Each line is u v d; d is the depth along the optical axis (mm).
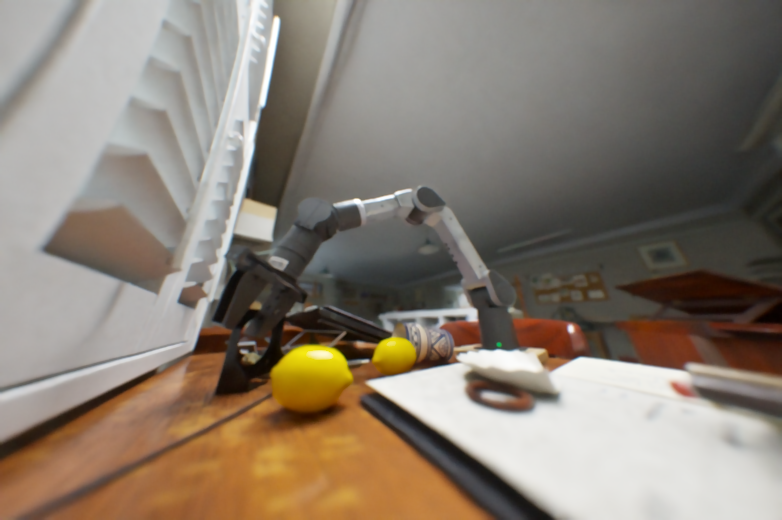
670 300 1147
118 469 117
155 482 110
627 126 1663
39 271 135
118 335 226
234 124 521
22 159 114
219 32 310
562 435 110
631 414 141
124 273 242
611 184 2307
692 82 1438
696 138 1838
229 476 107
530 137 1682
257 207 1424
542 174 2095
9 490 125
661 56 1288
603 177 2190
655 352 1050
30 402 150
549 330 511
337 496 90
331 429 142
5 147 109
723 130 1797
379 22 1058
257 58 619
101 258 199
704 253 2888
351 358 399
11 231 116
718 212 2873
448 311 1963
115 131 183
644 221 3177
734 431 134
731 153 2034
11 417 143
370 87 1306
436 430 129
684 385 132
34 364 152
